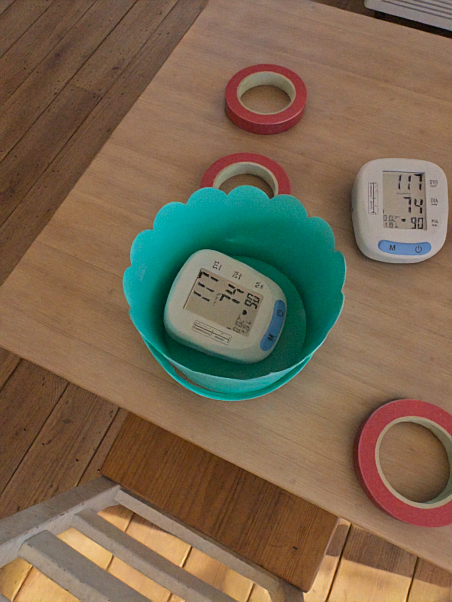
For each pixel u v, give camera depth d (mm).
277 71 577
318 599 989
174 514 656
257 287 427
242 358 407
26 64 1694
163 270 431
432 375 434
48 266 491
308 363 441
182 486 669
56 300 475
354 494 393
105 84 1642
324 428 416
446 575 1002
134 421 709
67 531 1053
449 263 482
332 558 1020
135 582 1008
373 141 552
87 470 1107
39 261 494
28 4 1837
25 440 1138
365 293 470
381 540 1032
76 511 532
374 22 640
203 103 584
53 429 1147
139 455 688
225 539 640
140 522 1057
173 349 448
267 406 425
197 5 1810
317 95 585
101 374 441
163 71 610
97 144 1527
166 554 1029
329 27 638
